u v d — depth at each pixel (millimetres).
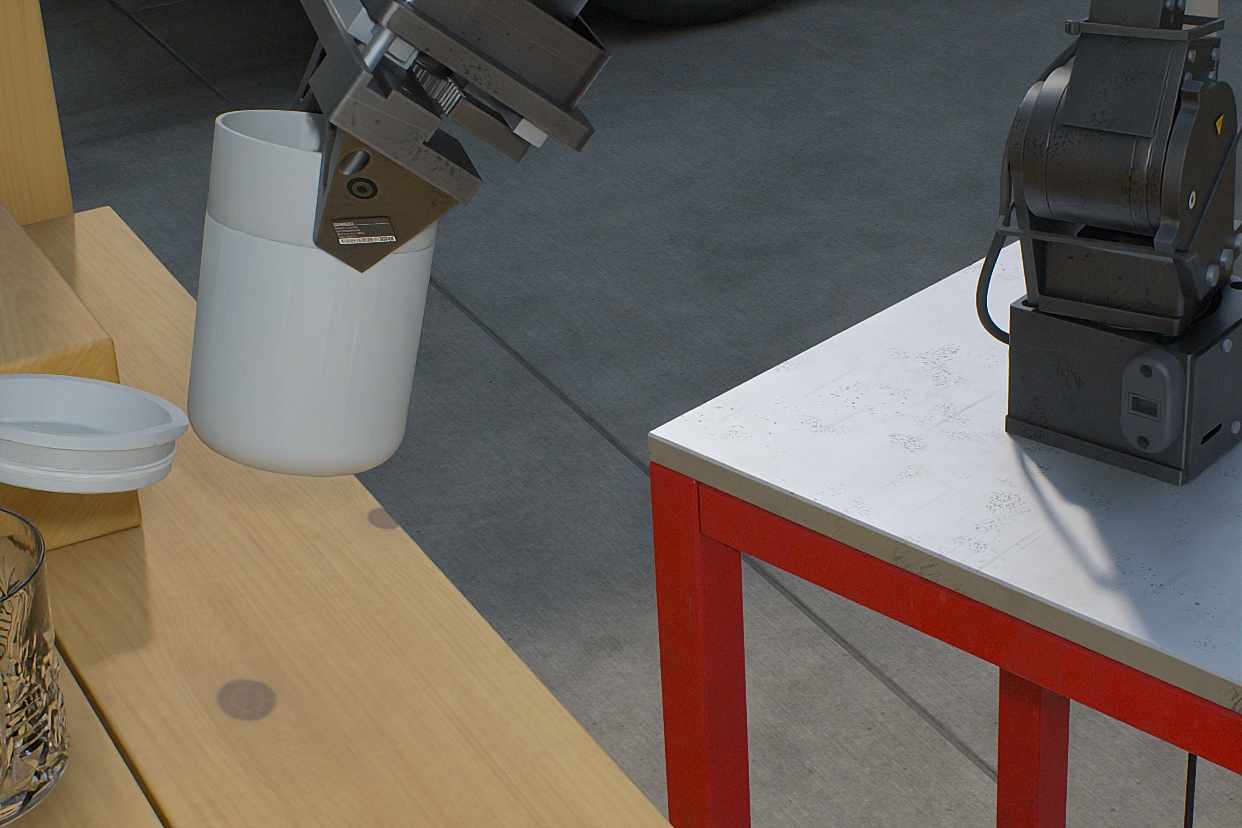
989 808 2107
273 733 883
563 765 856
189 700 904
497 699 894
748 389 1265
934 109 3535
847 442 1210
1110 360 1157
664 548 1254
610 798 838
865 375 1272
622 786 844
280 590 968
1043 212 1125
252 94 3737
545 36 679
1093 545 1114
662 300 3025
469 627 937
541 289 3071
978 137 3434
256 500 1032
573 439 2724
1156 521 1130
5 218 1090
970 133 3448
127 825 839
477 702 893
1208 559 1099
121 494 1006
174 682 915
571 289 3067
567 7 698
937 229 3168
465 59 664
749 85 3659
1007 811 1575
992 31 3809
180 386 1128
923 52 3743
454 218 3281
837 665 2309
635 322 2975
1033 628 1091
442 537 2553
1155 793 2113
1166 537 1117
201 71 3839
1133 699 1063
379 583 968
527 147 715
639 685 2297
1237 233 1160
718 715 1289
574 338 2945
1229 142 1121
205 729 887
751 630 2369
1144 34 1078
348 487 1037
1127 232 1206
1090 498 1151
